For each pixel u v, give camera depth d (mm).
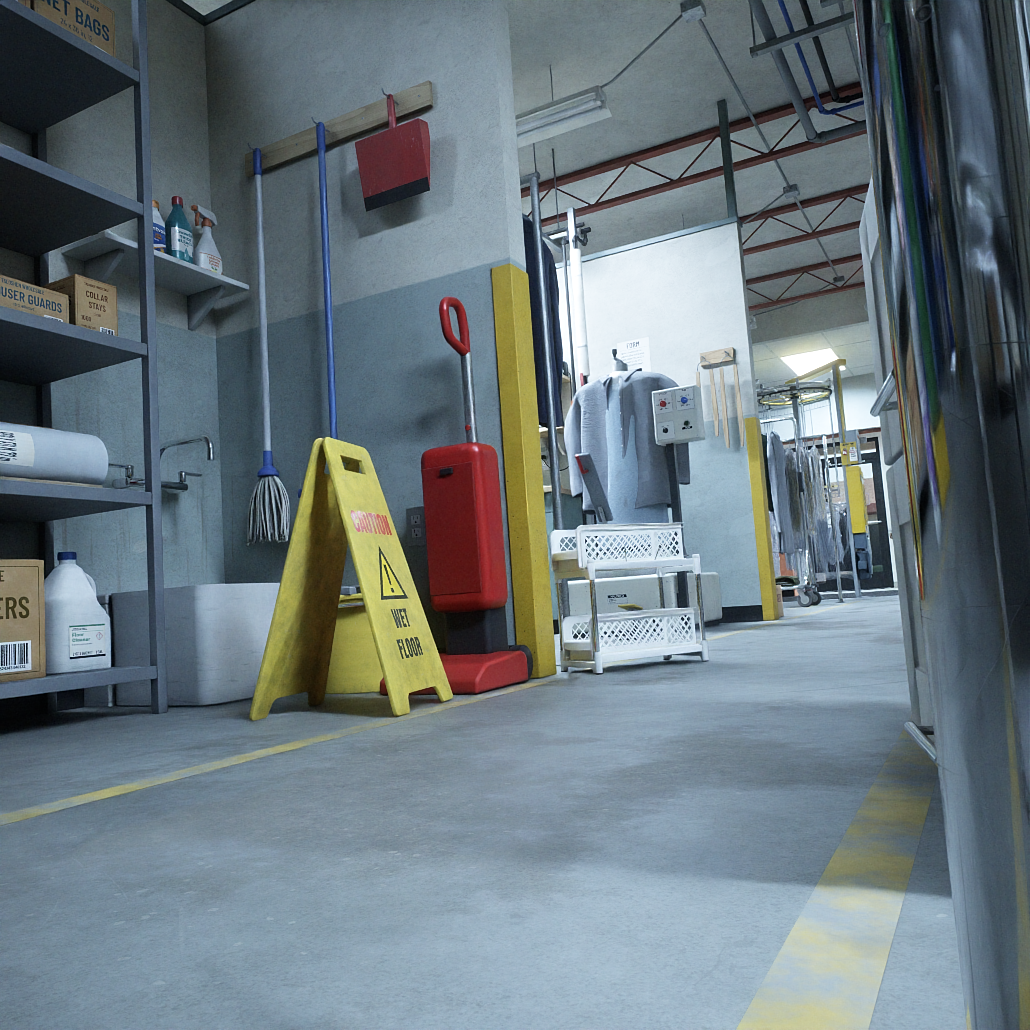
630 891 659
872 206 1206
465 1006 490
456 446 2393
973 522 159
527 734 1457
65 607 2118
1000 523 157
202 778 1257
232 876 768
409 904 664
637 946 556
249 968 564
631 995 490
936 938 537
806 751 1150
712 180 6511
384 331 2781
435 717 1760
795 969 507
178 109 3096
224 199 3152
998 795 156
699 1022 454
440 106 2723
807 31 3771
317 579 2050
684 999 480
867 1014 449
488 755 1284
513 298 2560
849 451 9063
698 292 5417
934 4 166
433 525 2406
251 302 3062
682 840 783
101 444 2212
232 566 3041
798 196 6883
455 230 2673
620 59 4955
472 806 970
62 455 2101
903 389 173
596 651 2459
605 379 4797
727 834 792
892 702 1534
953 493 162
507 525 2535
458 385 2639
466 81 2681
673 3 4512
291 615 1973
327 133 2912
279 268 3008
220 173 3168
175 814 1033
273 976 549
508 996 499
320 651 2120
